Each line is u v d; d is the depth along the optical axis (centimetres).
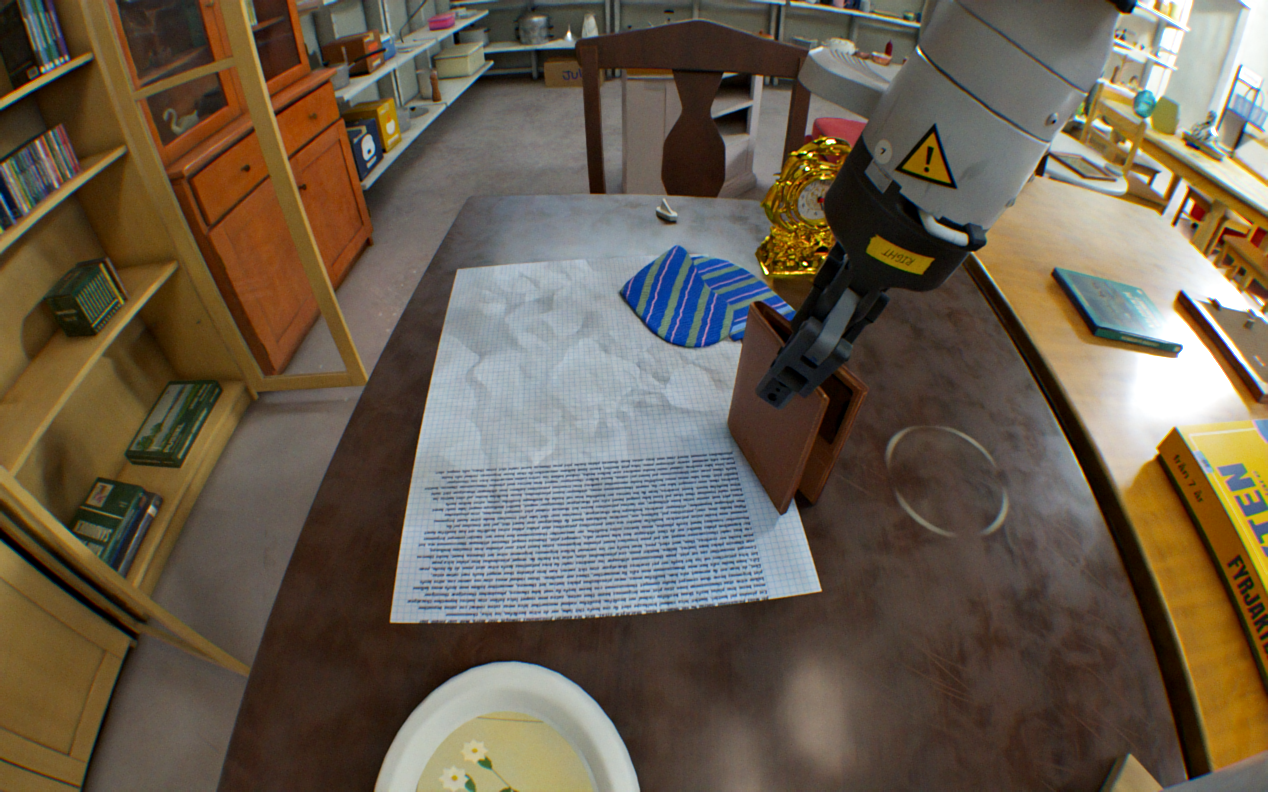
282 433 144.2
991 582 34.6
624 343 52.9
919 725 28.3
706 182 99.7
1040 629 31.5
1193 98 324.1
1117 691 27.0
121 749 78.9
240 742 27.2
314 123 156.7
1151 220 82.5
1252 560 26.5
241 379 146.6
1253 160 291.5
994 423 45.3
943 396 47.7
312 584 35.7
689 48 84.4
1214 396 45.8
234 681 94.9
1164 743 23.2
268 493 129.8
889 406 47.0
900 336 53.7
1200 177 152.8
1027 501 39.2
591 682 31.7
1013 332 56.1
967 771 25.7
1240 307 57.9
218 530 121.2
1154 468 39.2
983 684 29.5
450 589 35.9
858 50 356.7
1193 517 34.5
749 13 347.8
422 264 201.6
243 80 85.7
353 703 30.0
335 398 153.5
